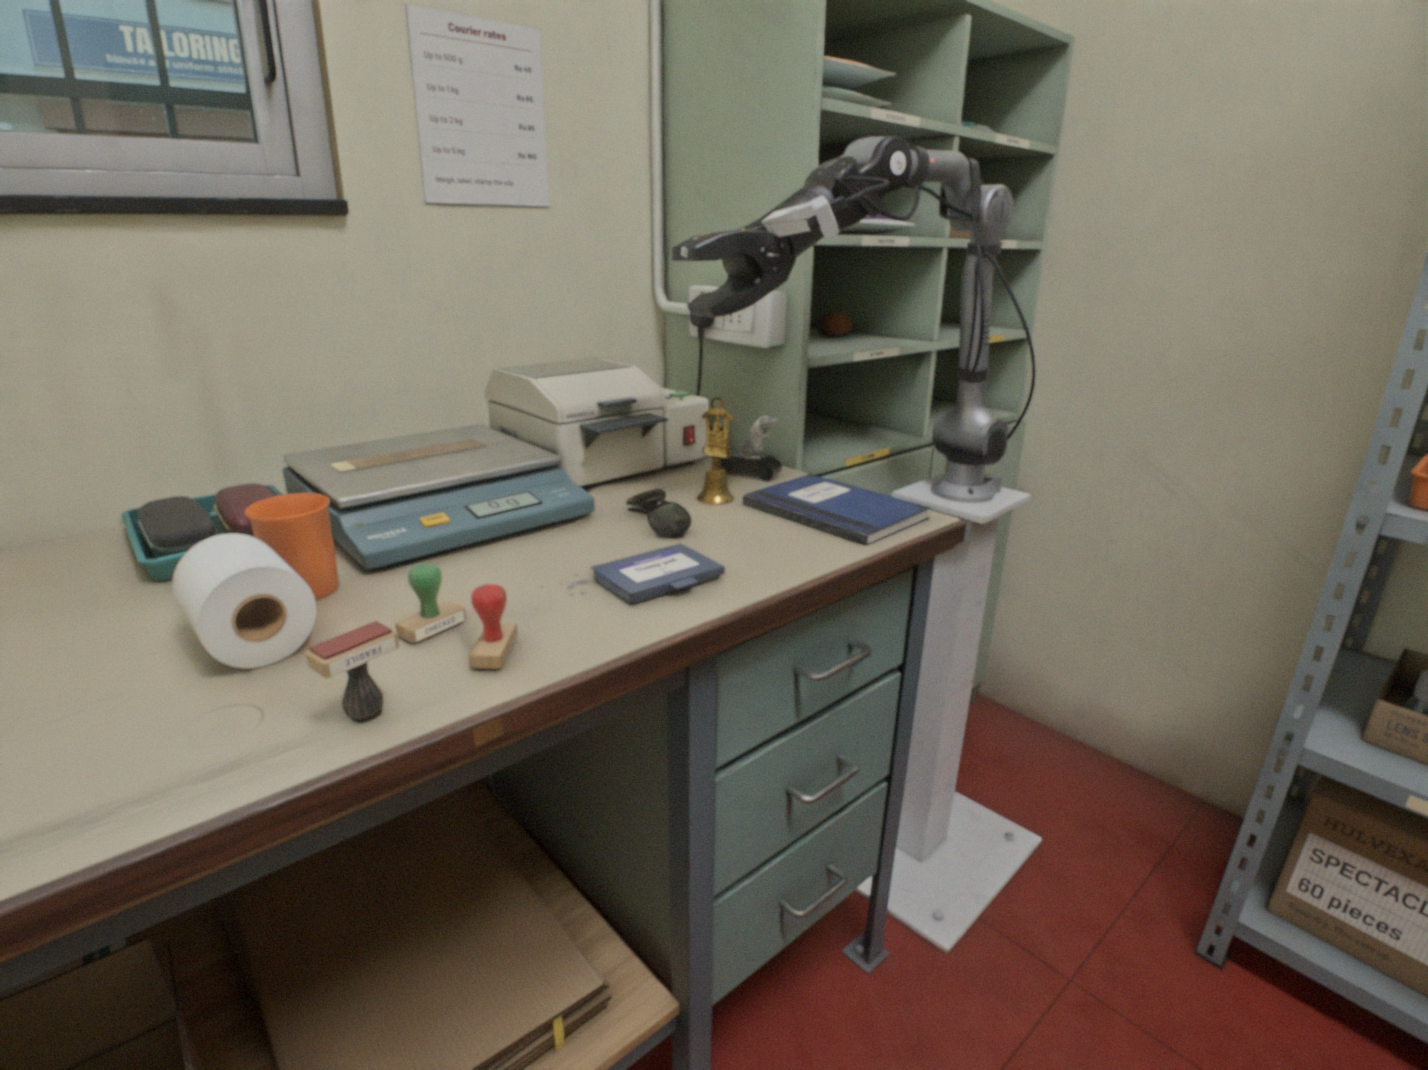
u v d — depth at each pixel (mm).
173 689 612
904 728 1124
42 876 426
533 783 1247
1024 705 1989
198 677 630
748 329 1219
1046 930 1361
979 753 1845
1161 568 1647
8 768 514
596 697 655
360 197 1059
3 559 854
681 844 866
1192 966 1286
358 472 950
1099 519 1727
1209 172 1408
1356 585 1018
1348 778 1078
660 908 1003
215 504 950
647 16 1267
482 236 1190
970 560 1271
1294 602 1467
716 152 1252
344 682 627
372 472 951
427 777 577
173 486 1005
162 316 945
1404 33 1156
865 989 1251
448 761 572
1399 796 1034
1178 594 1632
